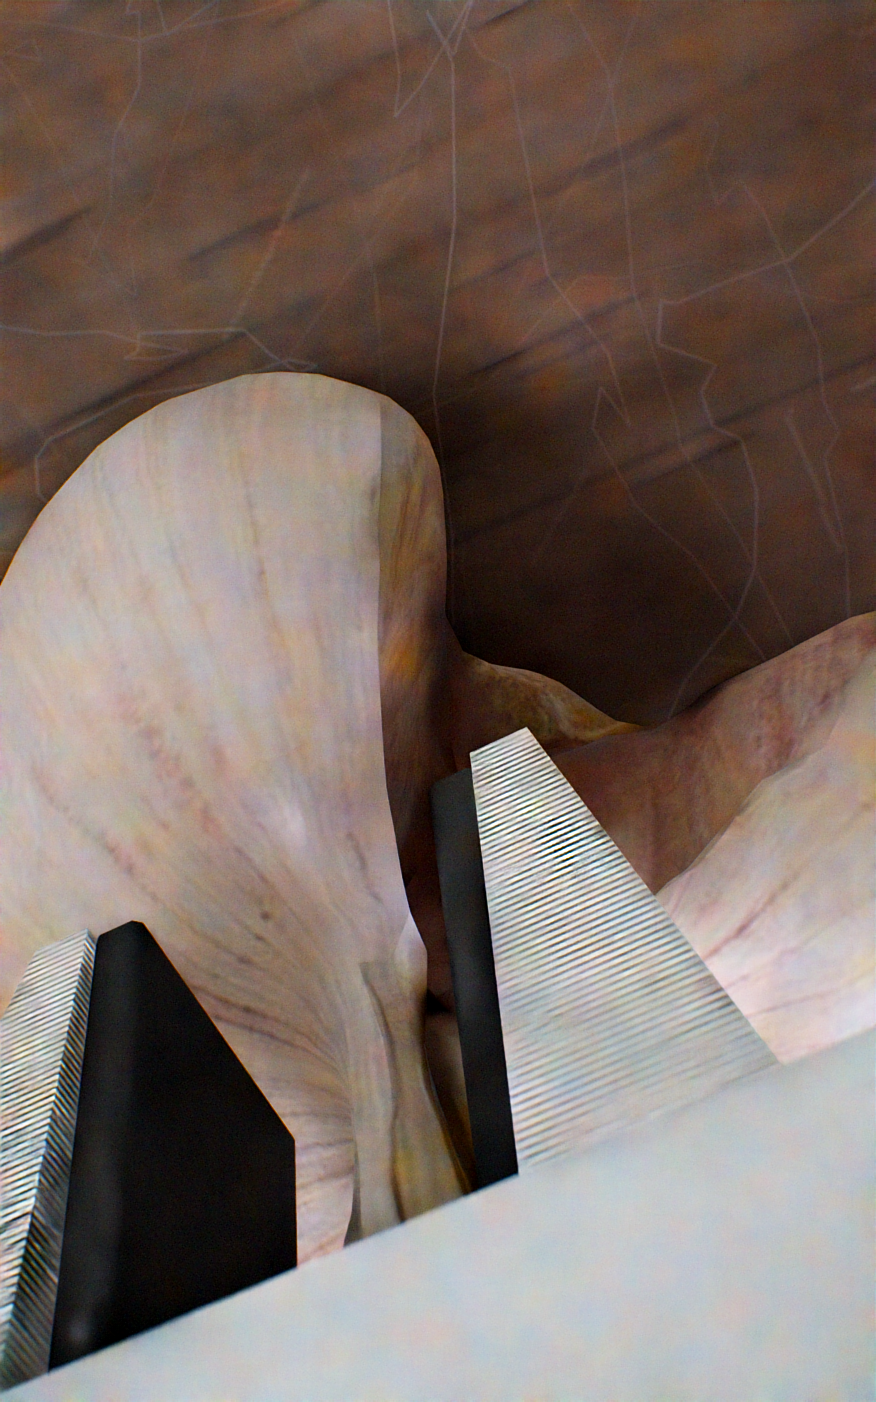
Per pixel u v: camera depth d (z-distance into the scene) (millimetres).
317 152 115
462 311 116
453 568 120
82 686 87
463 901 70
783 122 110
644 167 112
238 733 83
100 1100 70
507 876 68
